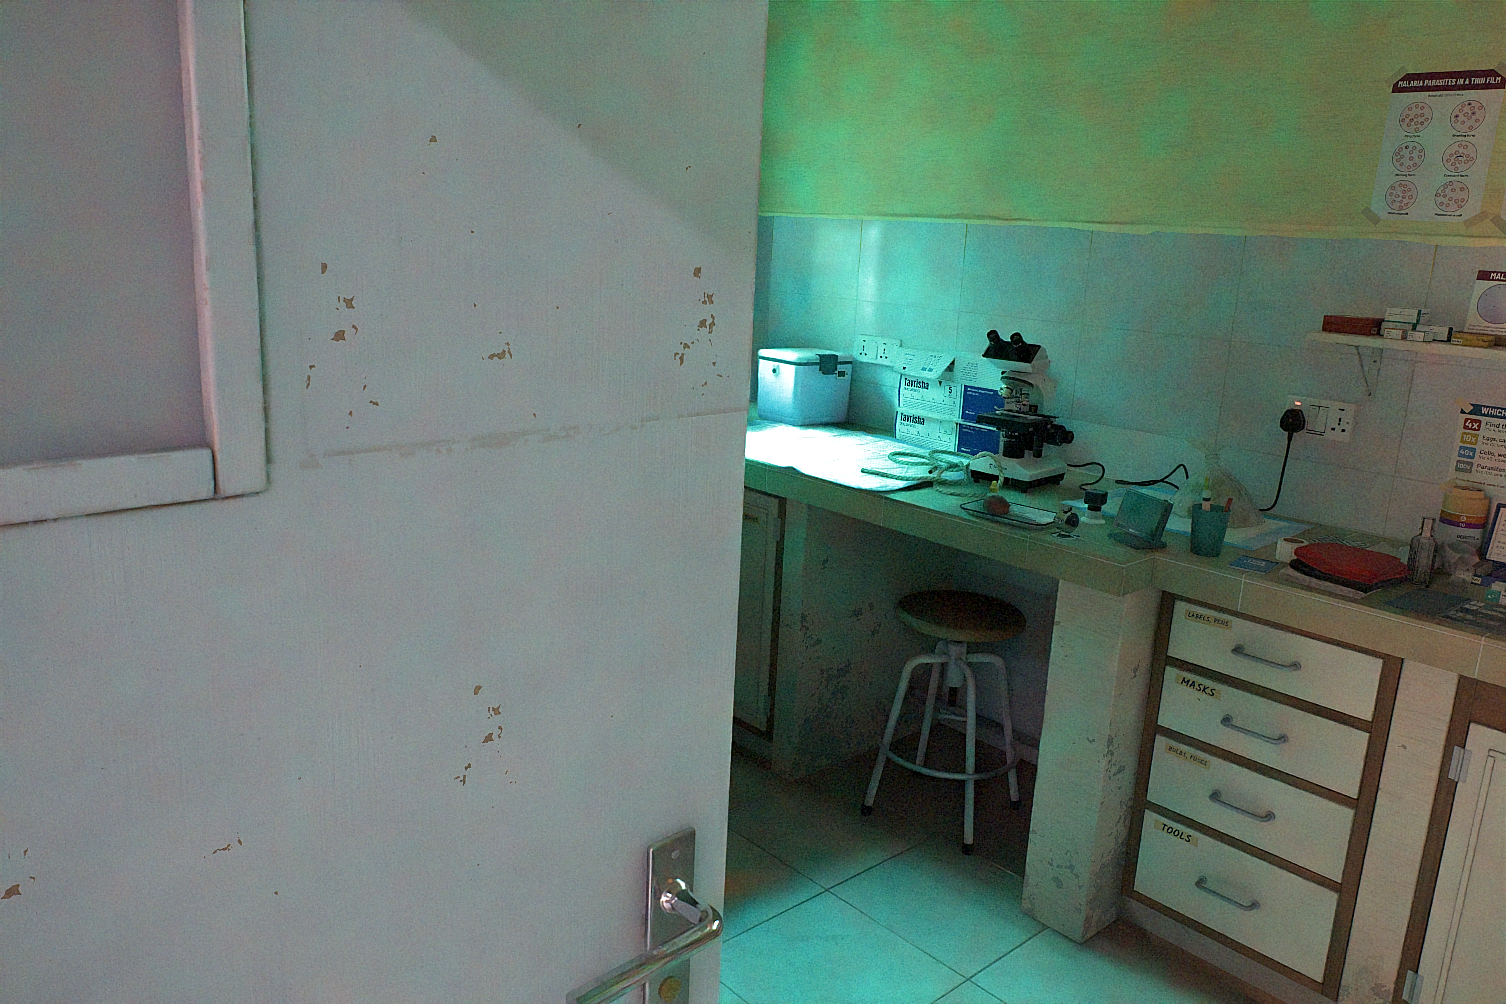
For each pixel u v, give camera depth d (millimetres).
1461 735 1947
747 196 721
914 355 3267
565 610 682
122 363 499
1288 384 2610
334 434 556
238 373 514
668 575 737
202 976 563
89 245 481
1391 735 2032
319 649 573
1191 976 2358
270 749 565
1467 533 2283
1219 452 2752
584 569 686
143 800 525
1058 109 2977
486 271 598
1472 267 2310
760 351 3576
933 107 3276
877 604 3193
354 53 527
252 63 496
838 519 3007
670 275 688
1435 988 2028
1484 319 2260
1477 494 2276
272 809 572
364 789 608
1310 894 2177
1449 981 2009
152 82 486
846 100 3519
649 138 657
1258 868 2249
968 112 3189
